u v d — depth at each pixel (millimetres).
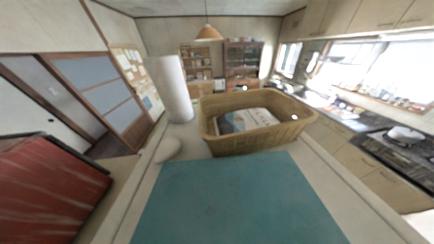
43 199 174
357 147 1182
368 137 1104
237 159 178
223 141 196
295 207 120
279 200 126
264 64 3390
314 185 202
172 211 121
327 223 107
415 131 935
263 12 2389
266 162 171
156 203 128
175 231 107
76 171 222
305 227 105
